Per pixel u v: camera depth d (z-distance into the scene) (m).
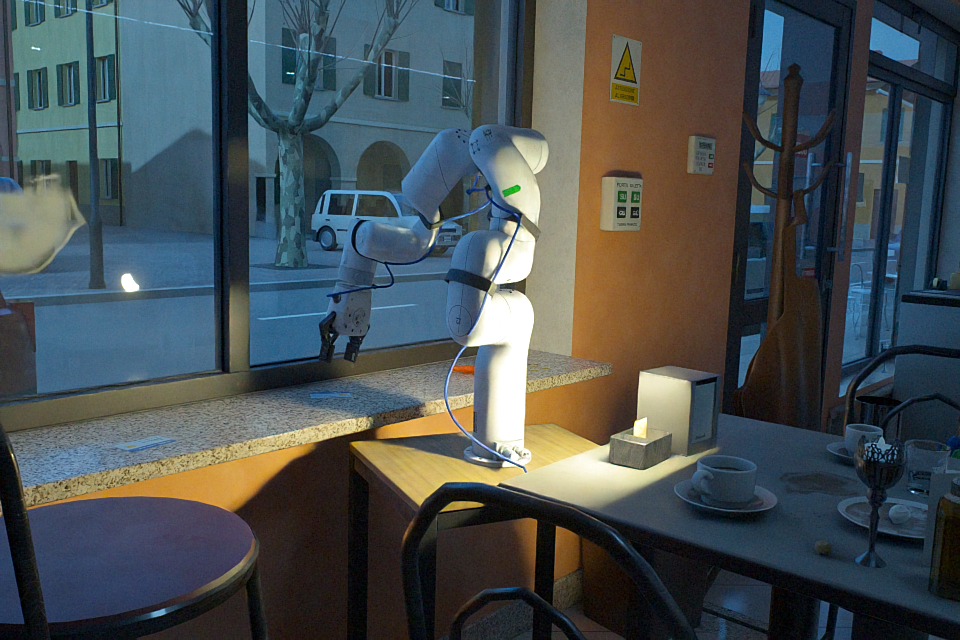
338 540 1.863
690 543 1.138
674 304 2.822
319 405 1.765
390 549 1.983
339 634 1.896
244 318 1.825
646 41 2.527
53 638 0.875
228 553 1.054
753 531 1.175
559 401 2.408
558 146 2.397
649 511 1.240
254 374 1.859
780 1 3.180
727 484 1.221
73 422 1.584
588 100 2.350
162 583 0.966
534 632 1.924
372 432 1.901
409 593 0.987
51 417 1.552
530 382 2.071
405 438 1.726
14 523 0.800
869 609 0.994
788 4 3.232
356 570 1.699
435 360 2.268
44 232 1.531
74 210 1.565
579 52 2.325
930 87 5.083
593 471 1.418
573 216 2.382
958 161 5.523
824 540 1.150
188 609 0.947
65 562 1.010
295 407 1.742
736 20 2.915
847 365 4.634
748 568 1.087
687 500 1.230
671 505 1.267
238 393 1.835
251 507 1.688
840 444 1.565
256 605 1.099
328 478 1.823
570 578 2.528
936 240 5.599
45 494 1.252
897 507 1.195
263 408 1.727
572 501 1.272
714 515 1.231
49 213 1.533
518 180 1.482
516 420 1.570
